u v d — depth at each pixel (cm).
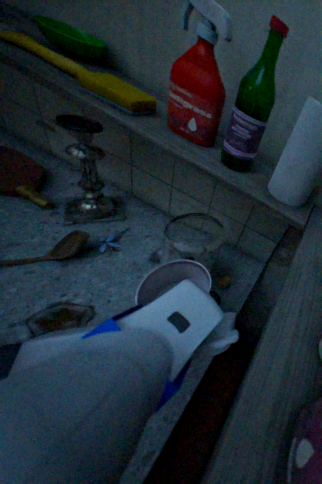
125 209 65.4
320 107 32.6
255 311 103.8
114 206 62.3
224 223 70.7
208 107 38.6
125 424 9.3
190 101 37.7
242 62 44.5
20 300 39.8
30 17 45.7
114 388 9.8
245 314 107.2
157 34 44.1
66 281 45.4
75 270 47.6
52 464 6.5
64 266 47.1
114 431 8.7
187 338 17.6
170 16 42.0
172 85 36.7
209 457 85.0
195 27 42.4
